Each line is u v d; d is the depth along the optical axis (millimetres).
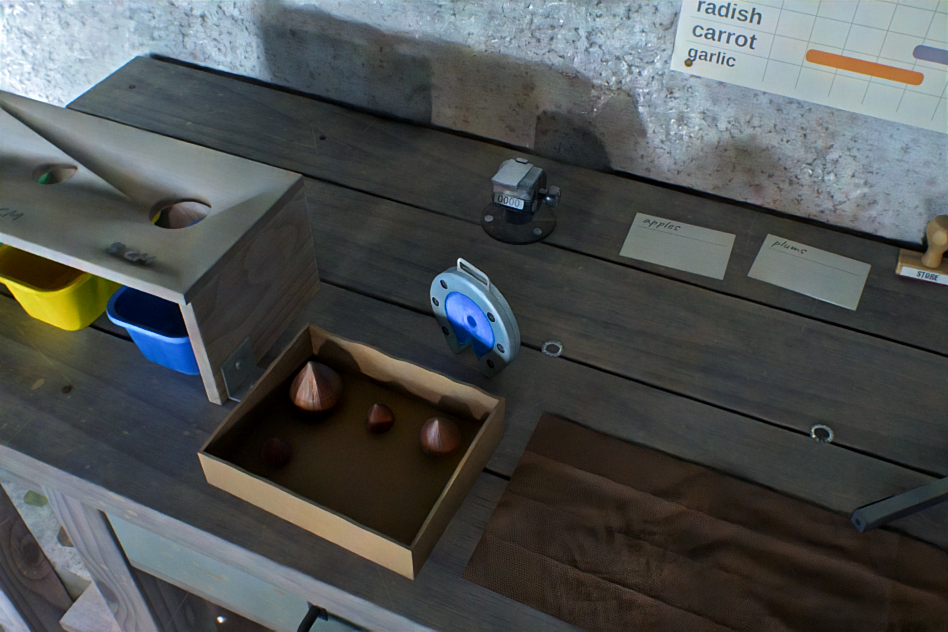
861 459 755
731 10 875
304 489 728
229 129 1103
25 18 1301
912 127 877
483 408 755
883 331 860
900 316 875
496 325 761
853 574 679
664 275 918
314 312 878
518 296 894
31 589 1218
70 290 807
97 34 1261
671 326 864
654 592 667
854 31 841
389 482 733
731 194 1008
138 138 848
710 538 700
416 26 1037
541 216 973
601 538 699
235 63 1189
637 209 992
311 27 1100
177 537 732
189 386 811
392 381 792
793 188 972
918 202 924
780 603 661
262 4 1108
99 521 854
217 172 810
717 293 897
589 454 757
